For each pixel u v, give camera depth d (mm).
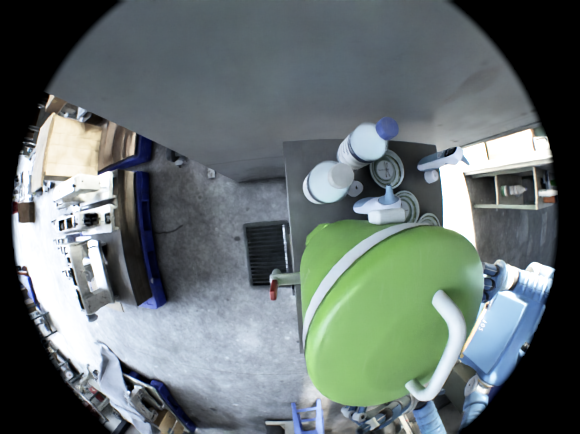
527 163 444
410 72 185
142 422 794
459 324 72
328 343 114
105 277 829
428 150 390
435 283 104
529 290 171
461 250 107
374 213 185
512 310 283
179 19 88
